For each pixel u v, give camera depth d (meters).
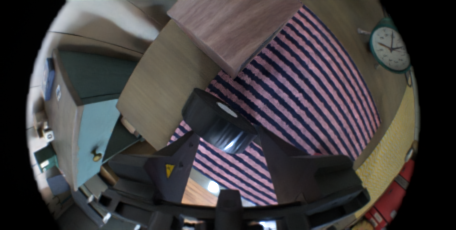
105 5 0.171
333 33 0.133
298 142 0.181
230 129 0.093
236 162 0.196
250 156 0.192
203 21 0.075
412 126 0.140
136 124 0.196
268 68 0.155
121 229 0.529
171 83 0.173
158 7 0.329
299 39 0.140
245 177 0.204
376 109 0.151
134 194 0.051
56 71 0.116
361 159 0.187
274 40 0.144
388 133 0.163
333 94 0.156
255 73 0.159
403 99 0.132
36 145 0.141
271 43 0.146
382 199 0.270
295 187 0.061
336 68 0.145
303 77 0.154
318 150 0.182
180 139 0.096
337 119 0.165
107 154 0.429
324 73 0.149
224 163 0.198
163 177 0.065
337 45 0.134
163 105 0.183
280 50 0.147
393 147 0.170
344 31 0.128
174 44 0.157
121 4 0.211
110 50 0.308
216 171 0.203
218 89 0.167
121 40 0.319
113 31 0.263
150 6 0.299
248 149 0.188
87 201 0.294
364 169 0.192
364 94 0.148
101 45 0.261
